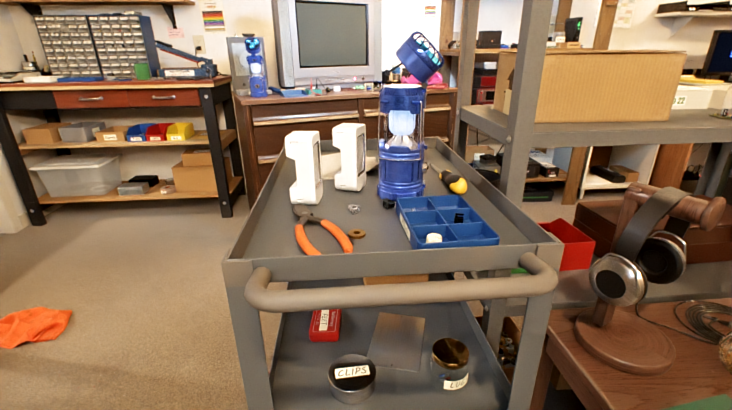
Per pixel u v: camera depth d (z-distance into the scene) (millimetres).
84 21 2310
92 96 2167
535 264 432
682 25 2643
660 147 2646
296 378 674
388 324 800
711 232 935
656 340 627
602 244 986
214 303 1648
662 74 724
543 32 612
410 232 517
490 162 2551
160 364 1332
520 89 645
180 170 2451
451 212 581
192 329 1497
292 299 368
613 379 579
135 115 2632
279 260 438
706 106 901
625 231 537
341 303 371
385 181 666
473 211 569
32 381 1269
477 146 2785
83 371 1306
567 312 726
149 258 2009
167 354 1375
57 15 2217
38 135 2280
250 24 2479
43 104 2161
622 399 547
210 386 1243
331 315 800
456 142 1006
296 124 1922
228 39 1942
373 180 779
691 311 721
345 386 618
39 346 1418
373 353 725
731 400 533
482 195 695
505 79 851
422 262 456
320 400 631
